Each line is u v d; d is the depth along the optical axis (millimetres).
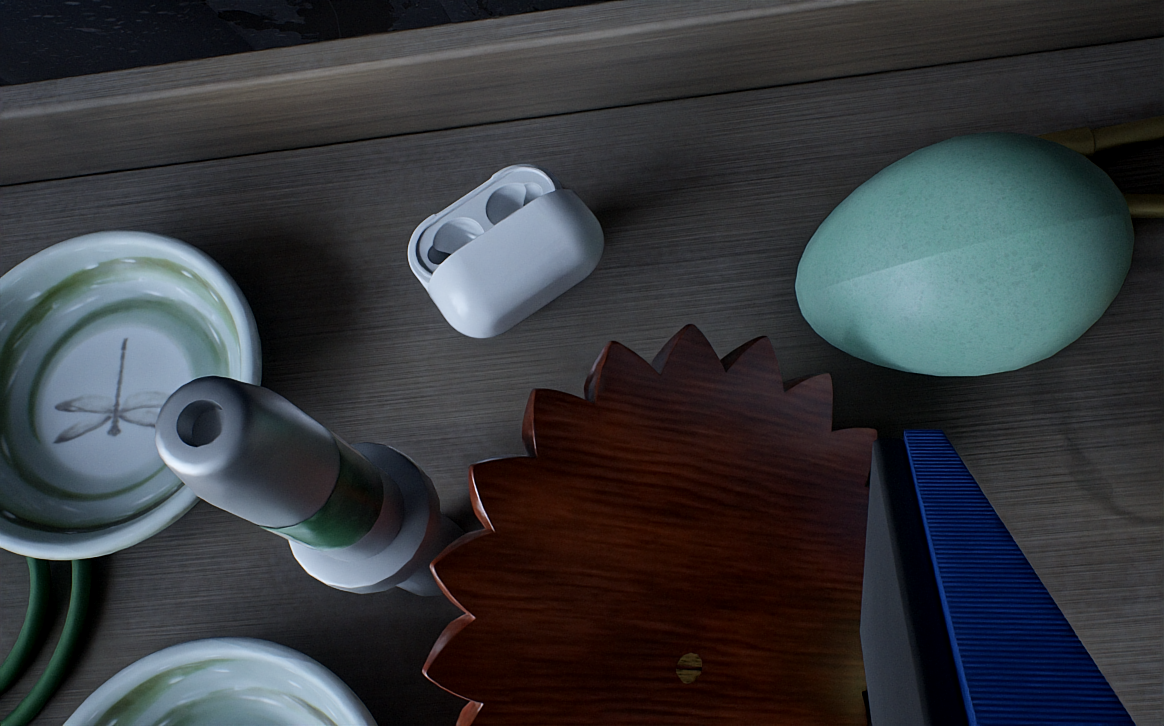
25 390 320
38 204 353
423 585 275
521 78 320
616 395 229
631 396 231
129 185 351
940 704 53
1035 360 261
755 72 324
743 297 309
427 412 310
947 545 61
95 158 347
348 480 206
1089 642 266
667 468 235
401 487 240
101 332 324
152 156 348
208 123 332
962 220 245
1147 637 265
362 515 216
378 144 343
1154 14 309
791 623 252
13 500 304
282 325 326
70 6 380
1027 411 287
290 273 332
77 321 325
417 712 283
